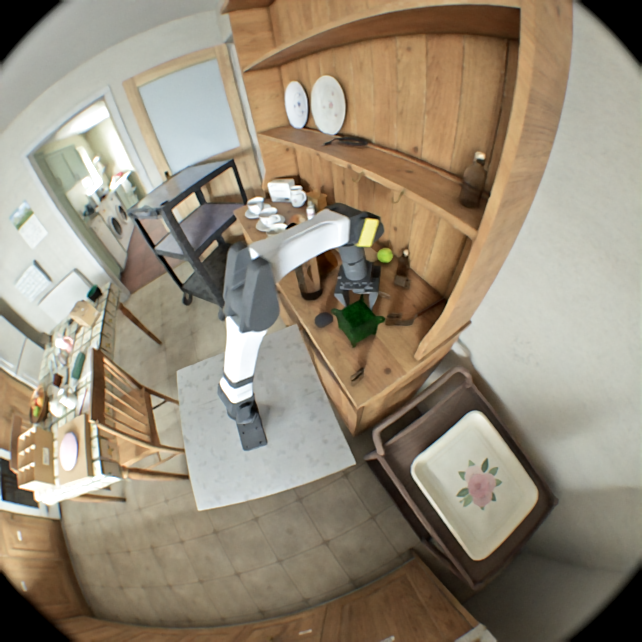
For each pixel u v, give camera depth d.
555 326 0.377
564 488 0.384
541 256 0.355
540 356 0.443
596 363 0.281
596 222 0.205
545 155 0.213
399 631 0.270
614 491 0.183
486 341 0.626
